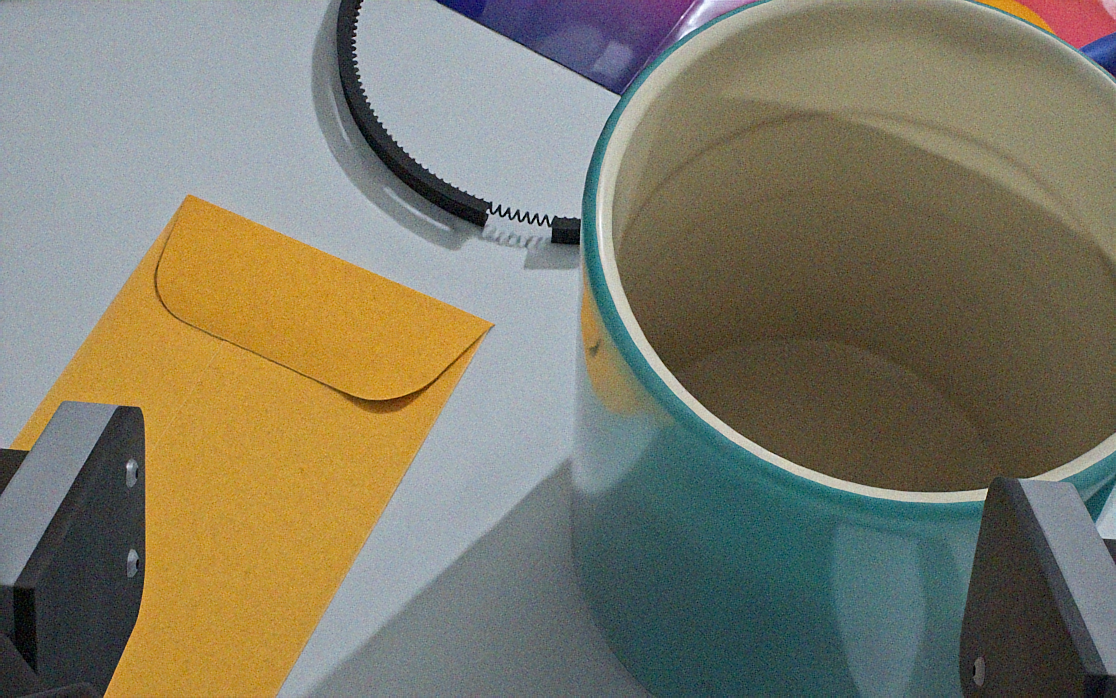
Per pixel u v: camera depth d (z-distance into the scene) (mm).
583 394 263
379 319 342
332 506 324
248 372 337
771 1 261
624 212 264
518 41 378
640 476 250
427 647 313
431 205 358
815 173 295
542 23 381
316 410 334
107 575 164
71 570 151
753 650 268
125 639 174
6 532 147
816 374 332
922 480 322
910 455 324
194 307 343
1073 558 157
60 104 368
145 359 338
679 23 382
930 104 278
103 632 164
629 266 282
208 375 336
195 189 358
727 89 270
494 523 325
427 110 369
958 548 230
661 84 255
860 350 335
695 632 273
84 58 374
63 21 378
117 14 380
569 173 363
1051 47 259
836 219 305
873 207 301
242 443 330
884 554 232
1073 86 260
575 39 379
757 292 321
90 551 157
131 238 352
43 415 332
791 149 289
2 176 359
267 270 347
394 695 308
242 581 317
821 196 300
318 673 310
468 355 340
